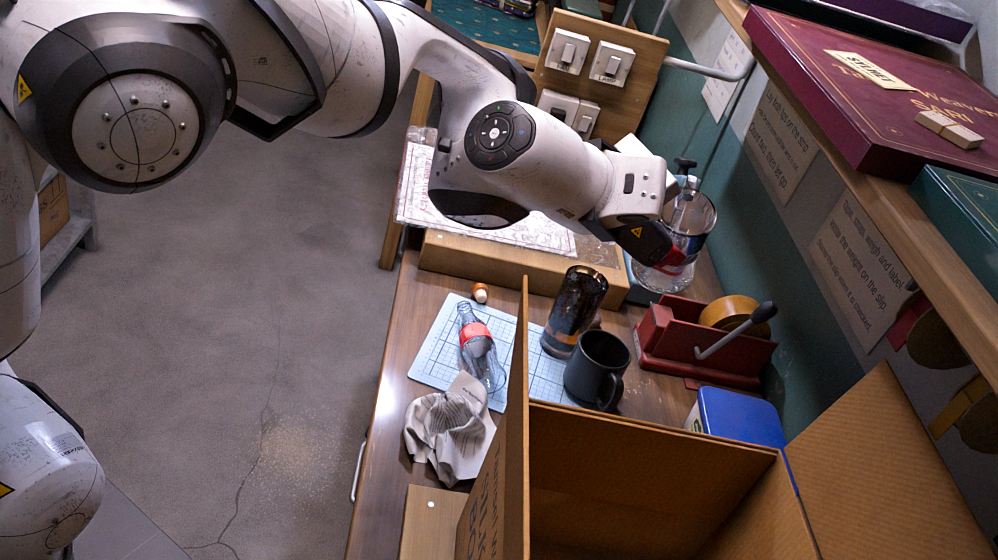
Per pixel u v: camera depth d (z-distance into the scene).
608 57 1.526
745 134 1.541
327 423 1.998
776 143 1.401
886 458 0.639
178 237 2.416
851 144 0.637
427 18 0.637
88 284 2.151
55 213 2.068
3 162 0.428
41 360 1.904
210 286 2.281
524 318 0.585
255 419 1.944
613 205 0.729
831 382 1.085
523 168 0.648
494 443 0.748
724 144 1.642
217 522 1.695
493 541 0.647
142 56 0.387
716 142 1.688
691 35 2.009
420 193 1.337
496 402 1.069
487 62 0.724
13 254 0.459
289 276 2.416
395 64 0.564
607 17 2.986
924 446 0.608
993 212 0.558
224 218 2.557
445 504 0.887
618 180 0.733
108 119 0.382
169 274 2.273
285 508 1.769
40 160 0.461
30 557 0.518
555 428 0.743
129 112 0.388
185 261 2.337
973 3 0.961
